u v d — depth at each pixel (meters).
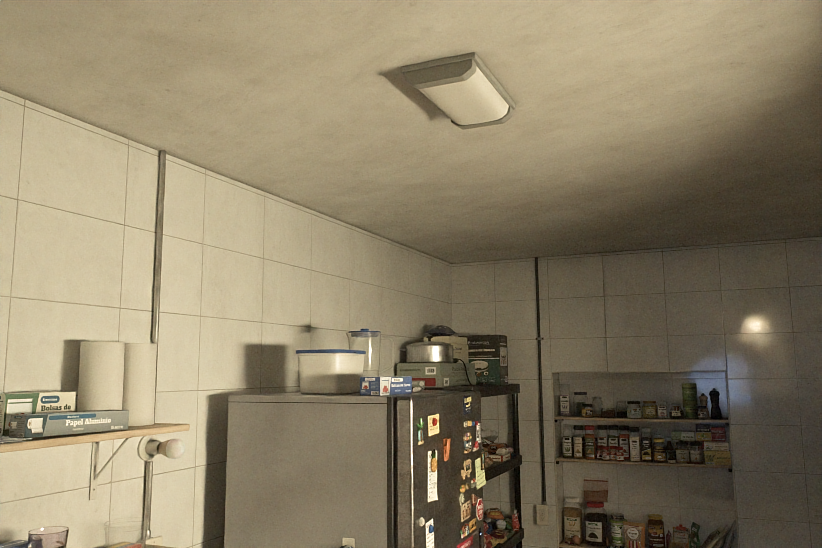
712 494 4.059
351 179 2.614
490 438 4.278
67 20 1.421
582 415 4.240
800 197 2.950
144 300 2.161
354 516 2.090
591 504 4.199
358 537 2.076
